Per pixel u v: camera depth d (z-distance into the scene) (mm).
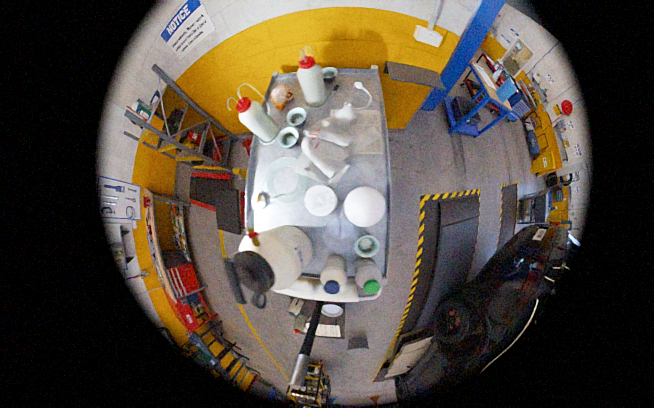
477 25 284
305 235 459
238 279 150
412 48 529
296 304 629
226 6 150
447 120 1542
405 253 1210
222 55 439
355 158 542
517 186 1278
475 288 516
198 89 595
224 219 884
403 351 489
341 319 666
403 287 1104
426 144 1465
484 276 529
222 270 1095
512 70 2318
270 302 1034
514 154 1433
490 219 1213
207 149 1373
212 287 954
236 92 795
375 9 342
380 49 576
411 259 1189
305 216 496
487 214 1237
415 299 1044
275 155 549
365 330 921
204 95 689
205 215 1279
